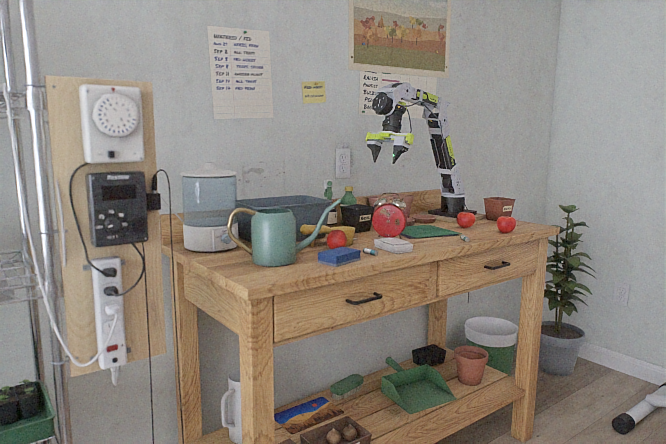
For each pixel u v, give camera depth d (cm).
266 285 114.1
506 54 246.2
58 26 131.9
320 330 130.4
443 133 189.9
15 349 136.5
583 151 266.6
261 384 120.5
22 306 136.0
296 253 135.7
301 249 135.9
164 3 147.1
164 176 154.1
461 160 237.1
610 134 255.0
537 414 221.0
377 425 173.0
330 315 130.4
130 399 157.5
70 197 101.3
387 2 196.5
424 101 179.5
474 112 237.8
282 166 178.8
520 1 247.0
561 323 270.8
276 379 190.3
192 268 135.9
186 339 156.9
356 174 199.8
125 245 109.4
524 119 262.8
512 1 243.2
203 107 158.5
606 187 259.1
